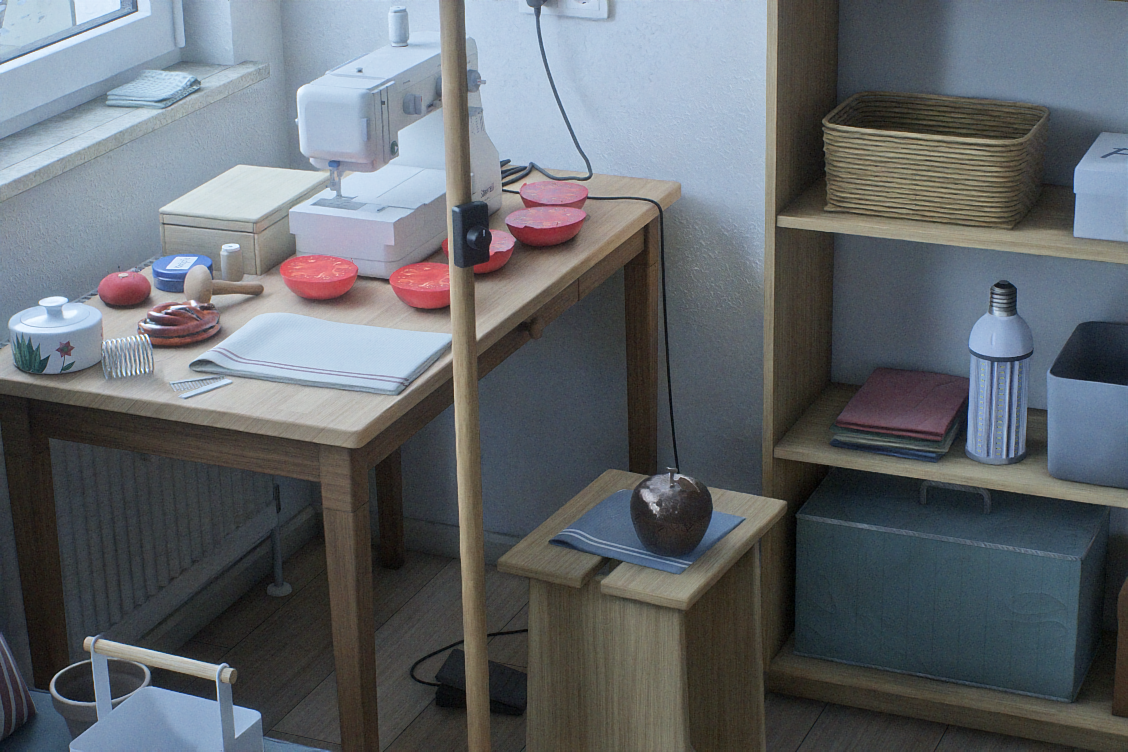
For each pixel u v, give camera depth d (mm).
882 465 3486
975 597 3540
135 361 2998
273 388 2979
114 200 3607
